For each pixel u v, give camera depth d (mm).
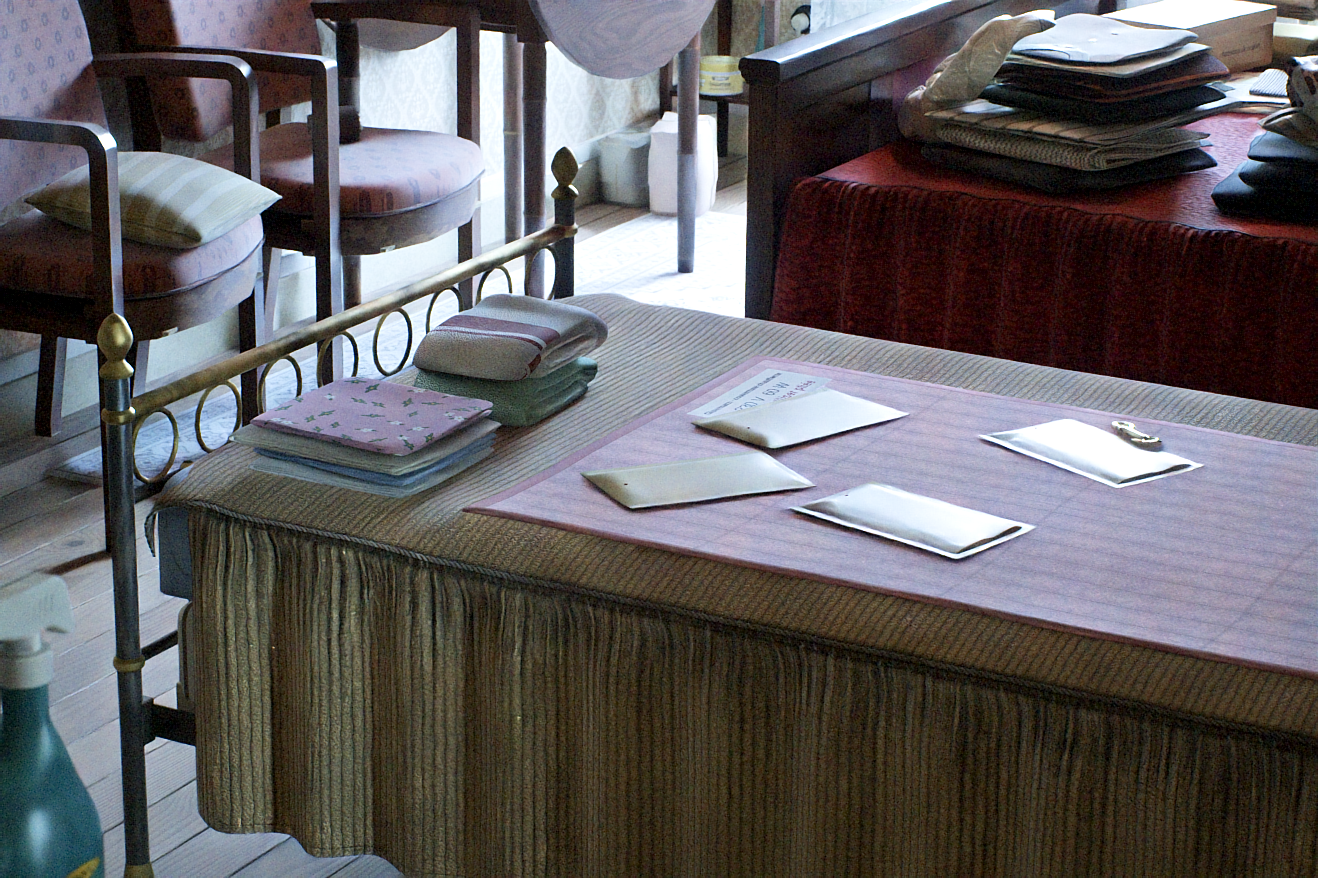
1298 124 4653
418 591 3319
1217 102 4907
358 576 3365
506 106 6575
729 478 3475
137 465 5253
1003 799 3063
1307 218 4536
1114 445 3607
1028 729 3022
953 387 3839
